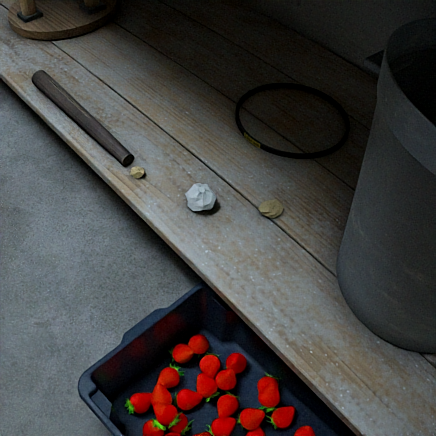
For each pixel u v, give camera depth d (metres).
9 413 0.850
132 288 0.990
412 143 0.471
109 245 1.051
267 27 1.200
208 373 0.857
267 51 1.135
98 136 0.942
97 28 1.214
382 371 0.680
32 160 1.207
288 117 0.993
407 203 0.522
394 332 0.676
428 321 0.620
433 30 0.570
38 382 0.883
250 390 0.859
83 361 0.904
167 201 0.872
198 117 0.999
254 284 0.771
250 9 1.257
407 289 0.600
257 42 1.159
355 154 0.929
